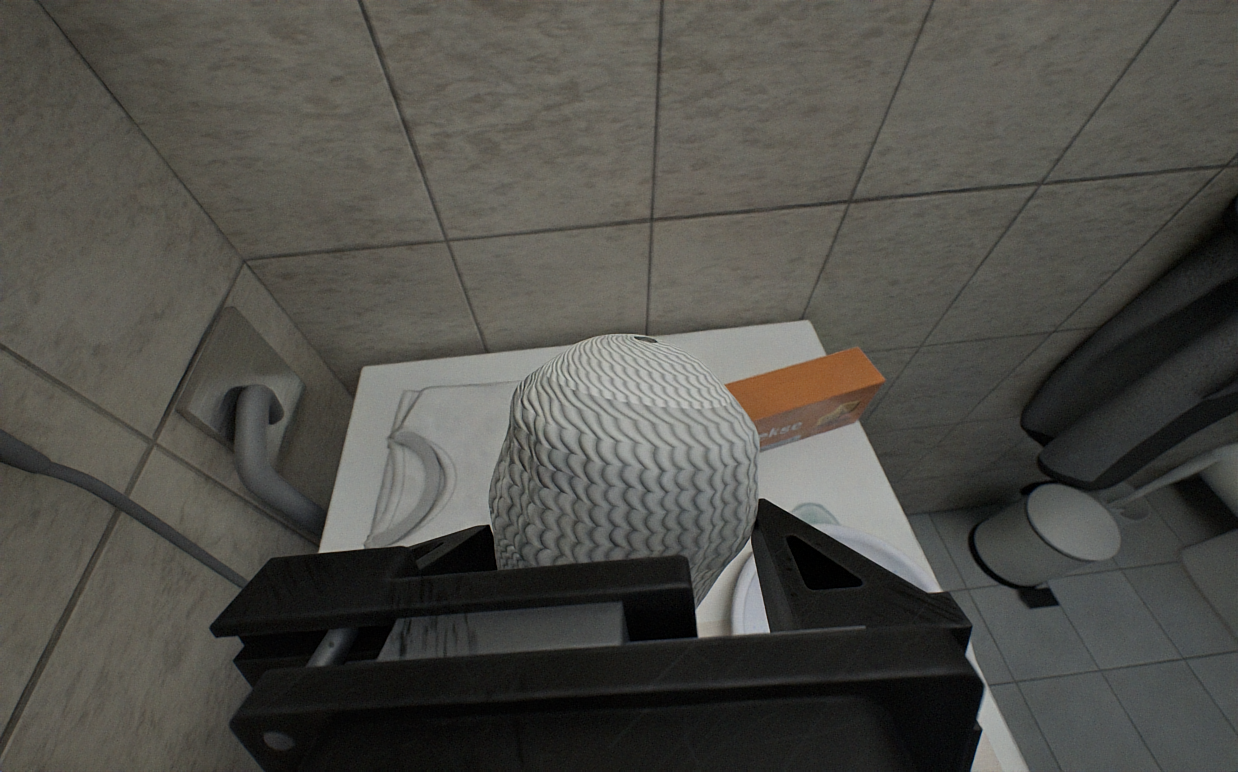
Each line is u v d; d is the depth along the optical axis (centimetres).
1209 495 133.0
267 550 45.0
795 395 44.3
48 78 30.1
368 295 51.3
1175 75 42.0
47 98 29.9
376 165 40.5
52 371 28.5
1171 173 50.3
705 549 11.5
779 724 6.2
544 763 6.2
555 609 8.2
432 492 47.0
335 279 49.2
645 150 42.0
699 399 11.2
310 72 34.7
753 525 12.9
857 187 47.4
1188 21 38.5
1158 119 45.1
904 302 61.8
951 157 45.9
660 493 10.5
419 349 58.7
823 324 63.5
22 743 25.2
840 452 49.3
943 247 55.0
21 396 26.8
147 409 34.4
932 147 44.8
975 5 36.0
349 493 48.2
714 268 53.7
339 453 59.4
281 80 34.8
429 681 7.1
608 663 6.9
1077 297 64.9
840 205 48.8
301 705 7.1
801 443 50.0
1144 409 66.3
